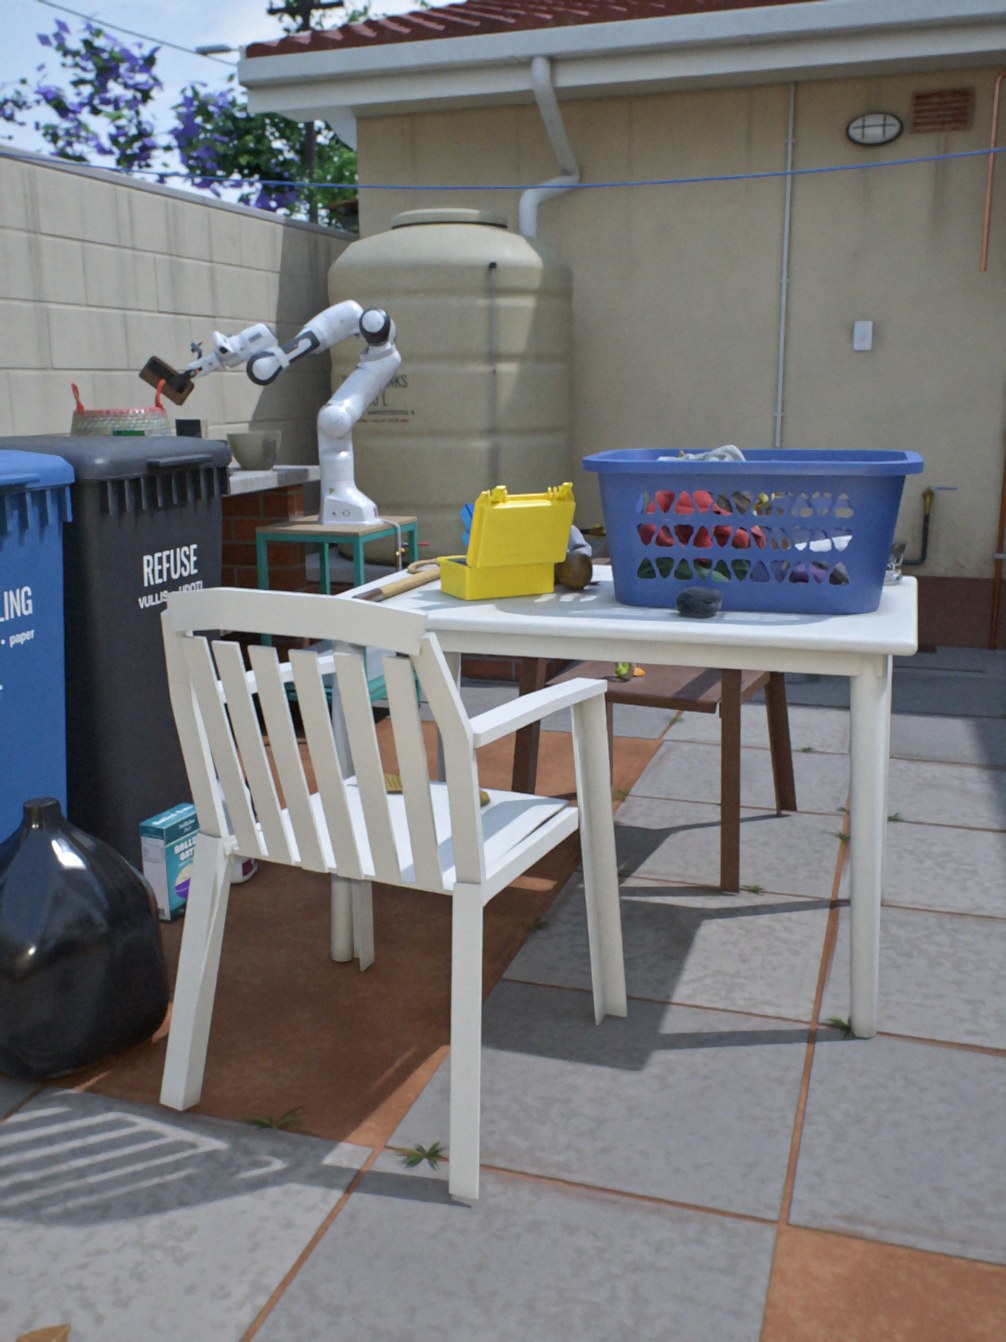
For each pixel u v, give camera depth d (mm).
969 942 2552
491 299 4663
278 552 4284
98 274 3976
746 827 3224
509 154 5495
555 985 2392
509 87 4986
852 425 5299
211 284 4610
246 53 5287
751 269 5287
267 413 5070
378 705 4479
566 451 5071
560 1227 1705
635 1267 1627
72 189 3829
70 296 3853
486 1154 1868
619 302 5488
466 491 4796
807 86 5066
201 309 4556
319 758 1749
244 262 4827
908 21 4415
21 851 2034
